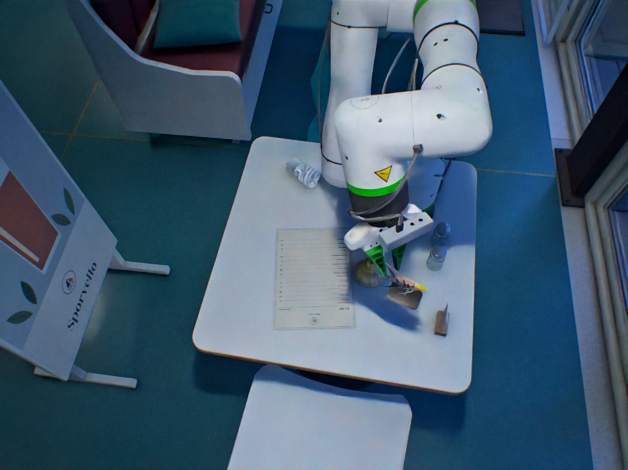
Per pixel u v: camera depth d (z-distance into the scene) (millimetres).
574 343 2023
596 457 1810
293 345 1278
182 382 1966
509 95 2707
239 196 1507
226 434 1868
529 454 1819
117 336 2062
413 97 743
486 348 2019
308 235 1436
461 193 1503
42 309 1617
